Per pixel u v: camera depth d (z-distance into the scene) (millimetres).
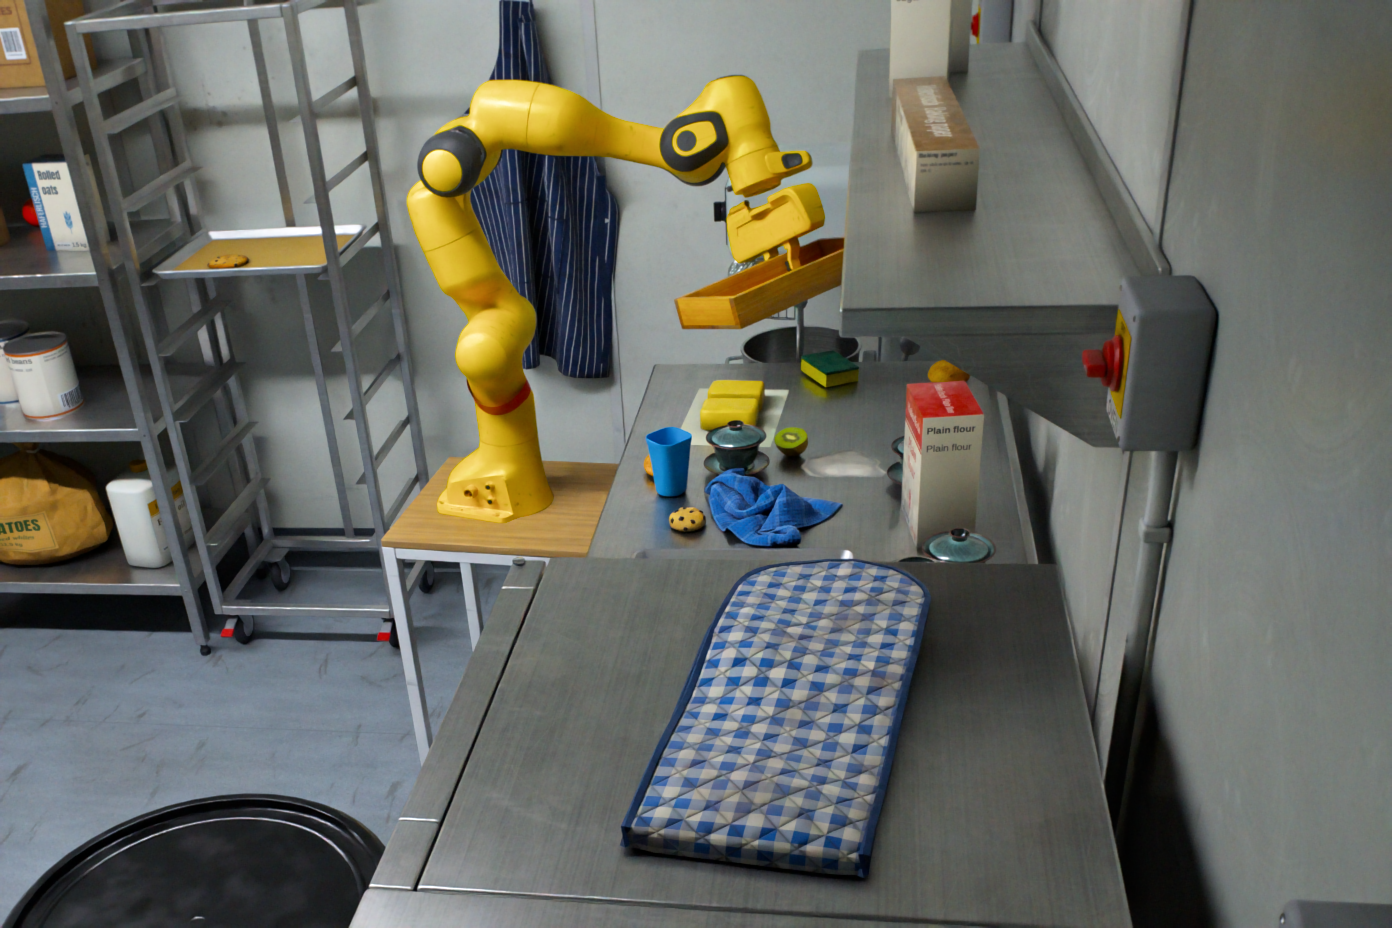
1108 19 1649
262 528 3976
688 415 2577
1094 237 1478
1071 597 1837
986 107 2028
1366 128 780
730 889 1040
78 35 2923
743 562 1453
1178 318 1110
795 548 2074
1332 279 835
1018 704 1202
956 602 1350
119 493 3629
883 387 2611
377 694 3534
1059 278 1378
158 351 3308
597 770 1176
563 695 1275
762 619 1288
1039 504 2192
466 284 2454
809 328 3153
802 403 2580
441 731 1251
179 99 3303
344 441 3873
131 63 3262
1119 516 1494
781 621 1286
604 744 1206
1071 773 1118
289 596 4004
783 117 3191
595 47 3178
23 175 3608
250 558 3904
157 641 3855
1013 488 2099
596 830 1111
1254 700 979
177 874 1522
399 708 3472
